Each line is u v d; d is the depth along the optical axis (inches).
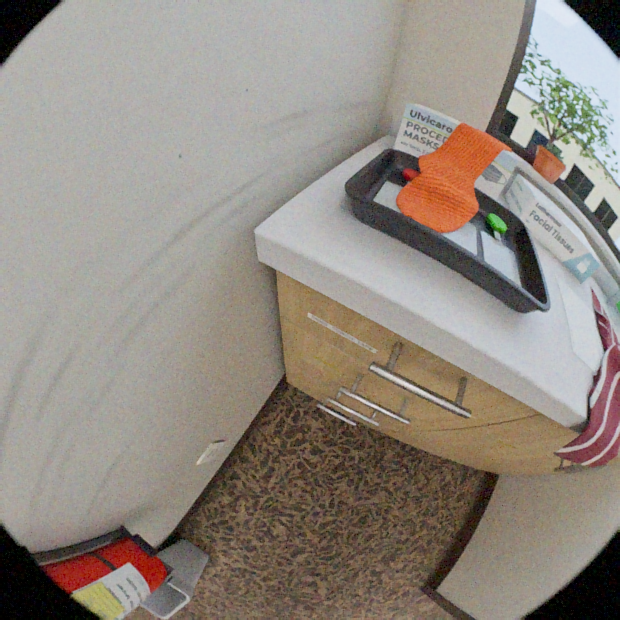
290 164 8.21
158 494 9.43
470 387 8.35
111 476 4.77
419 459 29.75
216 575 13.55
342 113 9.16
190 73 2.61
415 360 9.20
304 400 35.21
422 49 8.18
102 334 3.96
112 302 4.02
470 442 14.54
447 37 6.20
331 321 10.57
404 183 9.37
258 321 13.79
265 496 25.33
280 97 5.31
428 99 11.59
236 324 11.17
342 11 3.59
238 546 18.80
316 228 7.00
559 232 8.00
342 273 6.12
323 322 11.04
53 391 2.51
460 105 10.48
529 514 9.94
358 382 13.44
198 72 2.73
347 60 6.32
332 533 21.96
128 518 5.93
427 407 12.72
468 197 7.53
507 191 11.83
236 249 8.14
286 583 14.57
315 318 11.18
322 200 7.95
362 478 28.07
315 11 3.08
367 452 30.71
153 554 4.23
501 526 12.79
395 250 6.81
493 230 8.37
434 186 7.63
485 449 14.36
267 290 12.78
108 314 4.00
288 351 18.55
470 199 7.55
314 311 10.71
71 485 2.46
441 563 14.89
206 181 5.14
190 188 4.79
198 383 9.97
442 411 12.04
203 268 6.91
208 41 2.22
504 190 12.64
